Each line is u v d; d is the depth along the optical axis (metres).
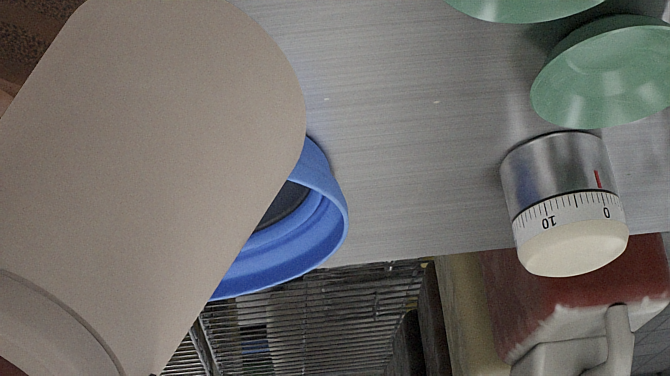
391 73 0.361
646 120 0.399
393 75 0.362
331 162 0.438
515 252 0.722
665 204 0.504
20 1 0.251
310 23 0.325
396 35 0.334
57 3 0.259
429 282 1.144
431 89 0.373
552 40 0.335
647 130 0.409
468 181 0.465
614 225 0.393
